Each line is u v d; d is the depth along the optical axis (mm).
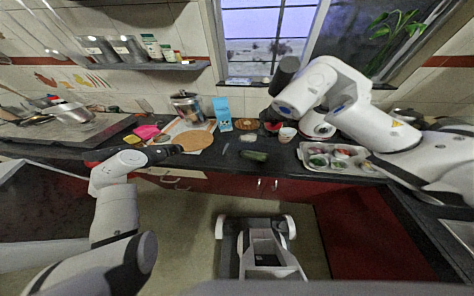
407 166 196
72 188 775
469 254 345
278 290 63
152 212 1146
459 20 469
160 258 904
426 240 380
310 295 52
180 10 503
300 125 749
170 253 924
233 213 1131
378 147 220
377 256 532
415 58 593
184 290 787
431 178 183
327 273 836
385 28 515
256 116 933
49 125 762
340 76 198
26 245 532
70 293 126
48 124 771
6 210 522
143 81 792
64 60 715
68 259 193
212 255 913
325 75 192
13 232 516
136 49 548
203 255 913
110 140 761
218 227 894
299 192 827
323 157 580
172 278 827
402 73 642
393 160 212
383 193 520
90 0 508
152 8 508
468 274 316
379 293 58
